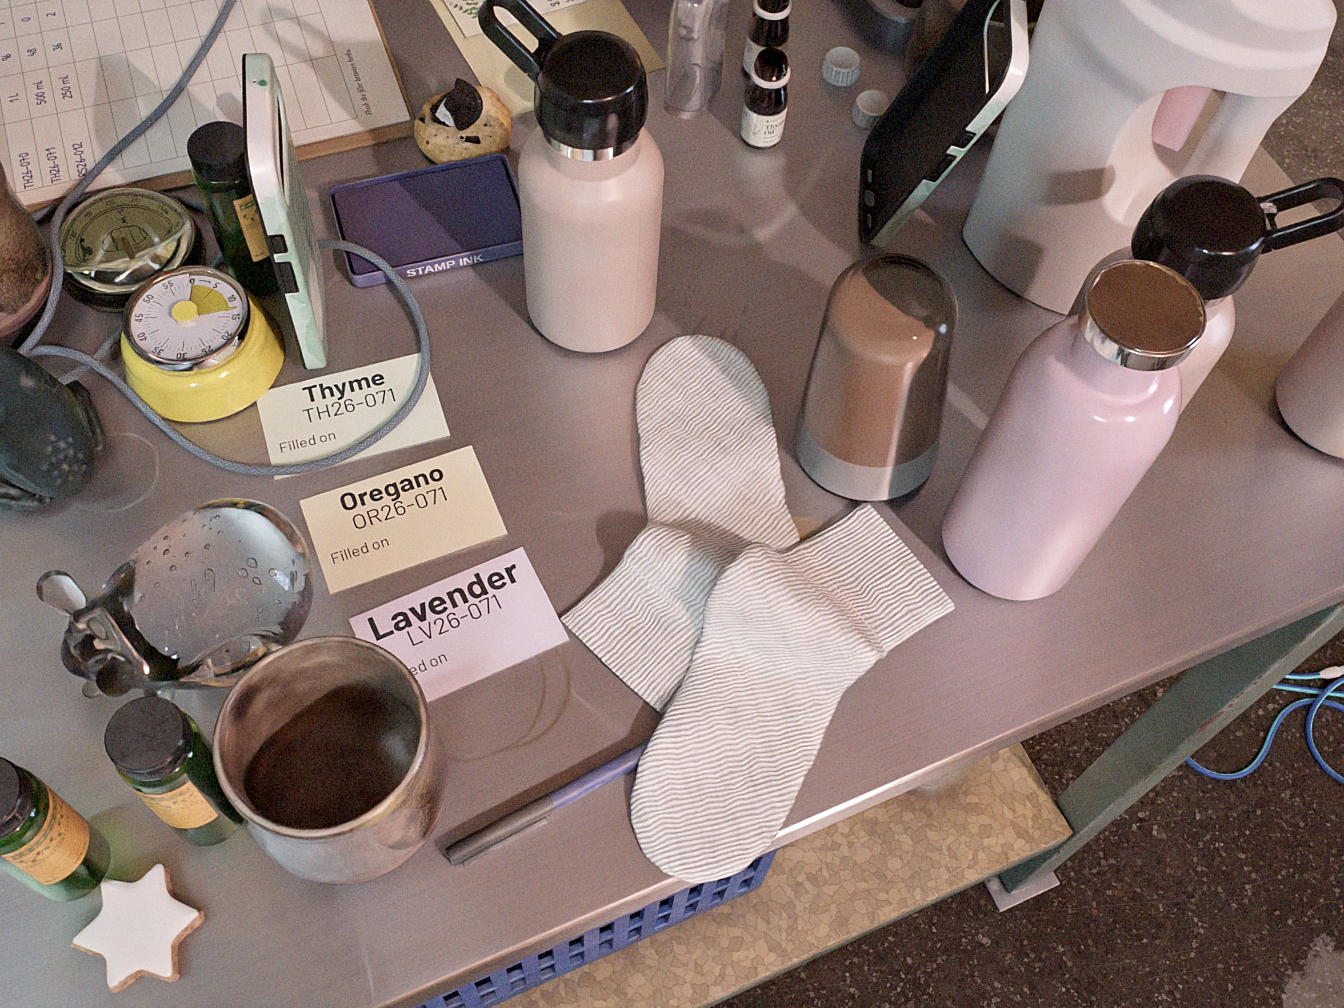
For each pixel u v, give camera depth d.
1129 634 0.650
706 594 0.629
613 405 0.703
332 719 0.596
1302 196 0.561
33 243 0.682
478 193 0.758
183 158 0.769
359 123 0.788
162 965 0.548
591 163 0.605
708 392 0.705
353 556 0.652
